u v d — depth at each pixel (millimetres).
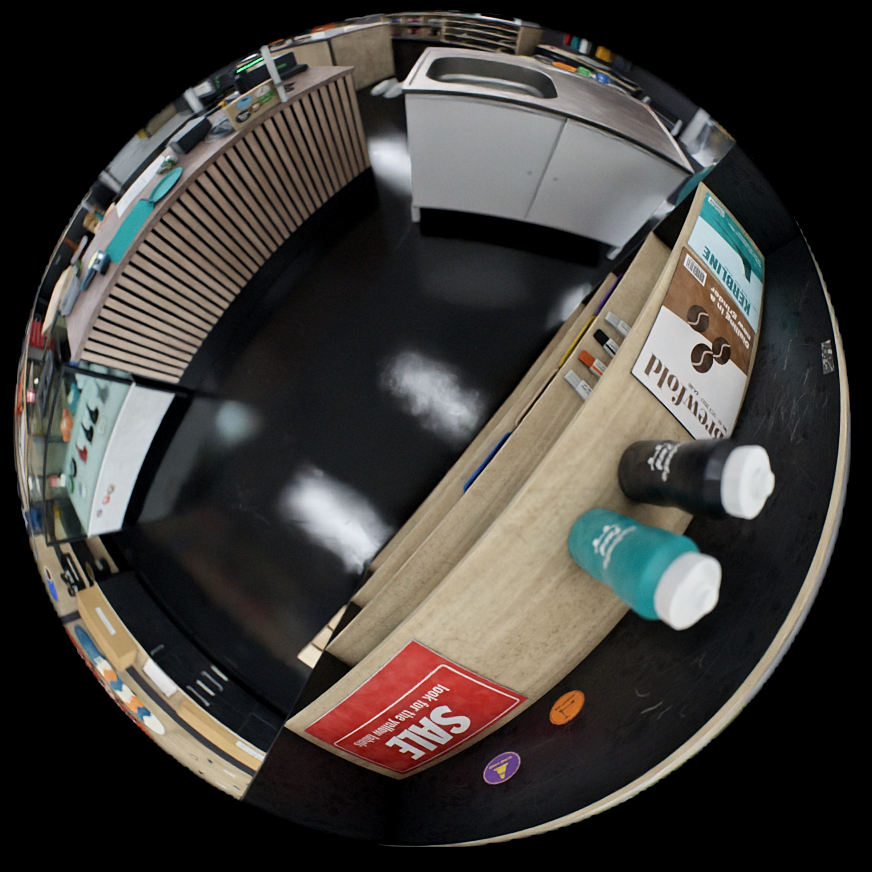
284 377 1510
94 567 1185
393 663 385
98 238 611
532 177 1065
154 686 944
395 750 376
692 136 1373
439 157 1030
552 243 1536
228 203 884
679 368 398
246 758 849
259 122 642
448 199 1318
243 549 1480
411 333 1517
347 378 1510
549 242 1536
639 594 220
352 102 863
